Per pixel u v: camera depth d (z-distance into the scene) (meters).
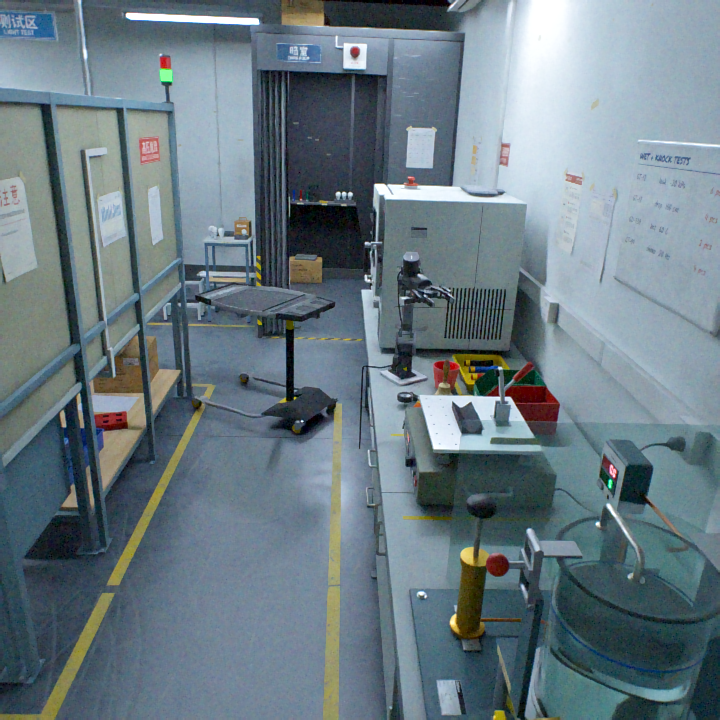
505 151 3.446
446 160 5.014
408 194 2.852
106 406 3.643
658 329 1.745
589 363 2.219
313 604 2.496
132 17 5.439
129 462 3.459
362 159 7.181
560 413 2.366
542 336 2.740
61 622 2.362
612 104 2.082
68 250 2.309
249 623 2.390
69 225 2.306
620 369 1.918
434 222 2.713
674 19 1.701
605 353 2.029
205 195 7.285
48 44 6.701
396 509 1.741
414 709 1.149
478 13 4.248
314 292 7.000
